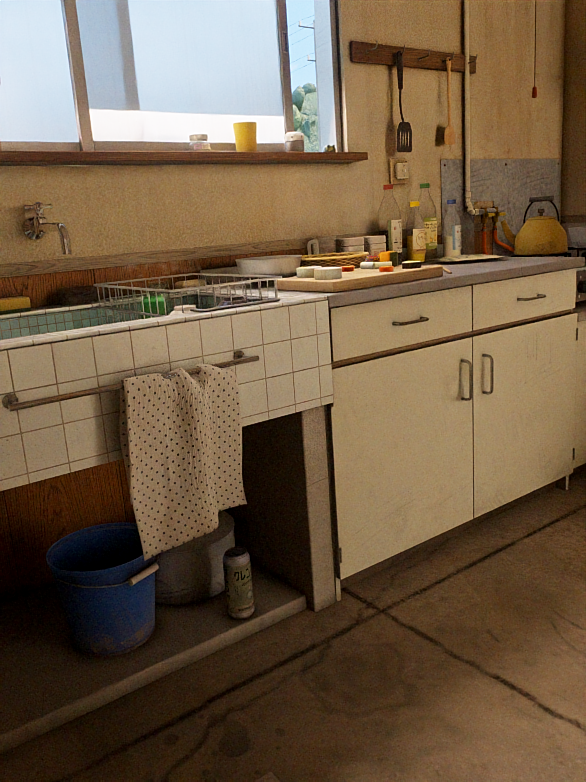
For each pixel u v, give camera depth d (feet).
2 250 5.609
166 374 4.273
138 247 6.300
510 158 9.248
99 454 4.276
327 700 4.681
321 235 7.533
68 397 3.917
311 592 5.703
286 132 7.226
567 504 7.468
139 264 6.338
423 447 6.169
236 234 6.895
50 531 6.204
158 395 4.214
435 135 8.348
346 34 7.339
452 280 5.985
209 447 4.390
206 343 4.615
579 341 7.553
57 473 4.134
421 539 6.341
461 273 6.230
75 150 6.058
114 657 5.103
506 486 7.020
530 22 9.084
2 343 3.872
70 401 4.117
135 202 6.220
